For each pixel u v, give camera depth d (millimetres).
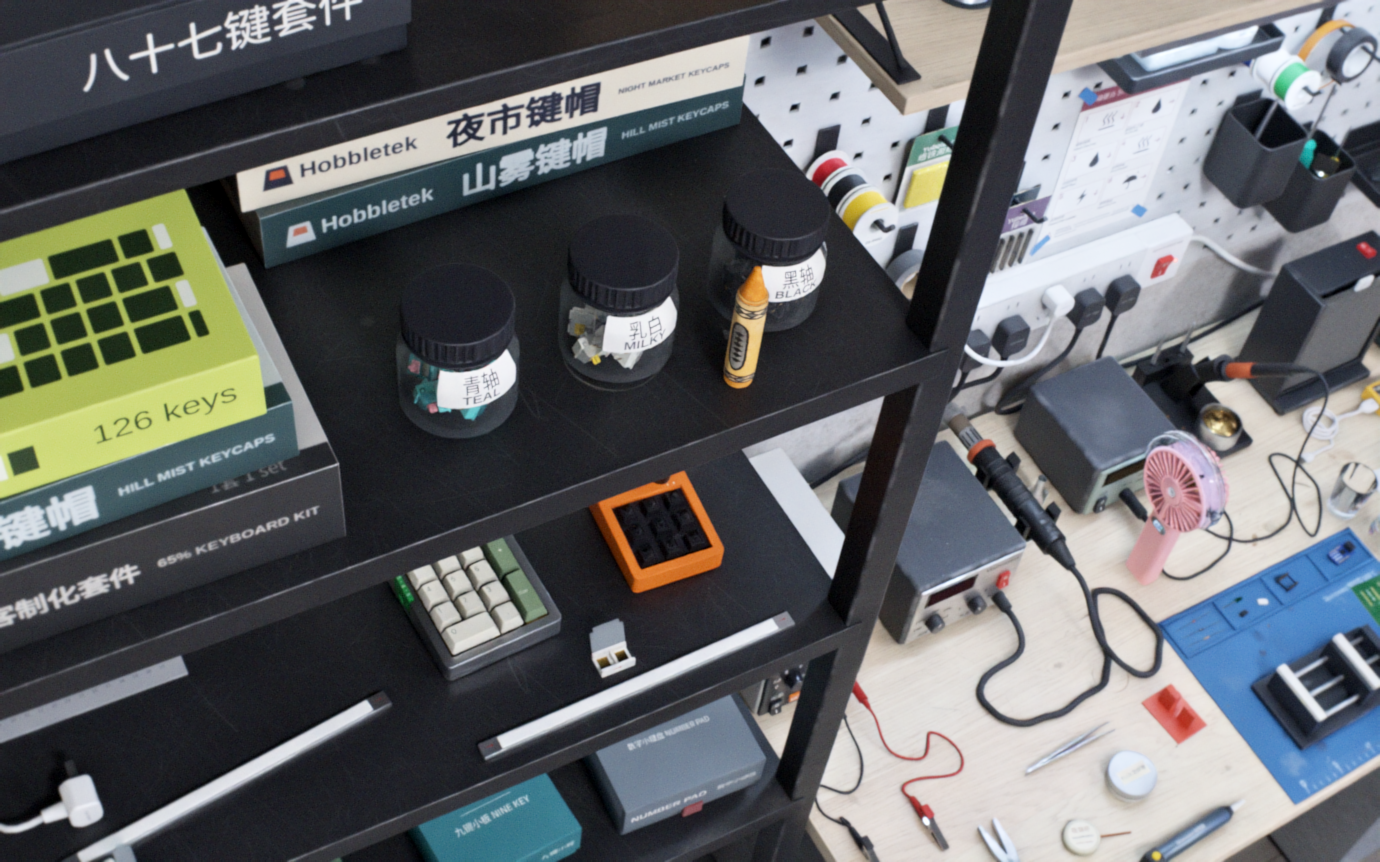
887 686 1723
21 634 812
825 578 1265
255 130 641
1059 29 843
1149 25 1228
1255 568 1867
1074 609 1808
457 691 1172
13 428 727
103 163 621
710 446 961
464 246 1034
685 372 983
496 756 1141
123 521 802
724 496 1307
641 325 939
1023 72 855
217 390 772
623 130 1080
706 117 1112
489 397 913
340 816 1100
